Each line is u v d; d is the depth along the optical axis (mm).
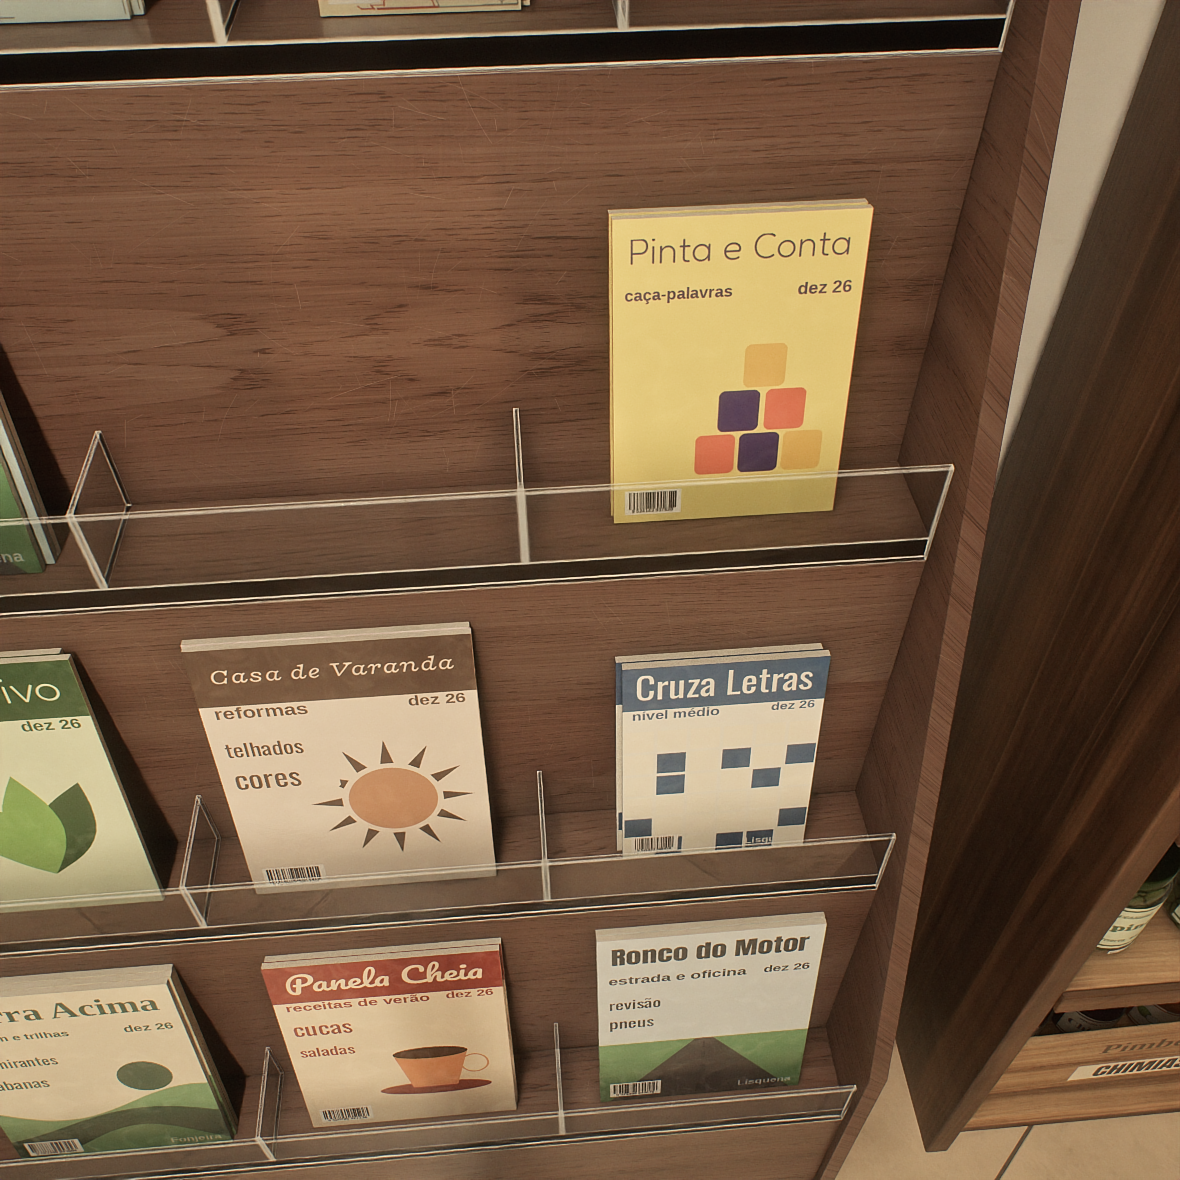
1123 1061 1302
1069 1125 1410
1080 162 839
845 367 744
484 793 903
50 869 916
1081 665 912
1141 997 1057
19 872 915
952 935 1245
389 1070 1075
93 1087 1039
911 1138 1400
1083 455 887
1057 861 977
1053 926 992
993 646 1084
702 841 971
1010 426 1025
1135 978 1057
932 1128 1353
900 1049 1461
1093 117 814
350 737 853
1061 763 958
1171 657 782
